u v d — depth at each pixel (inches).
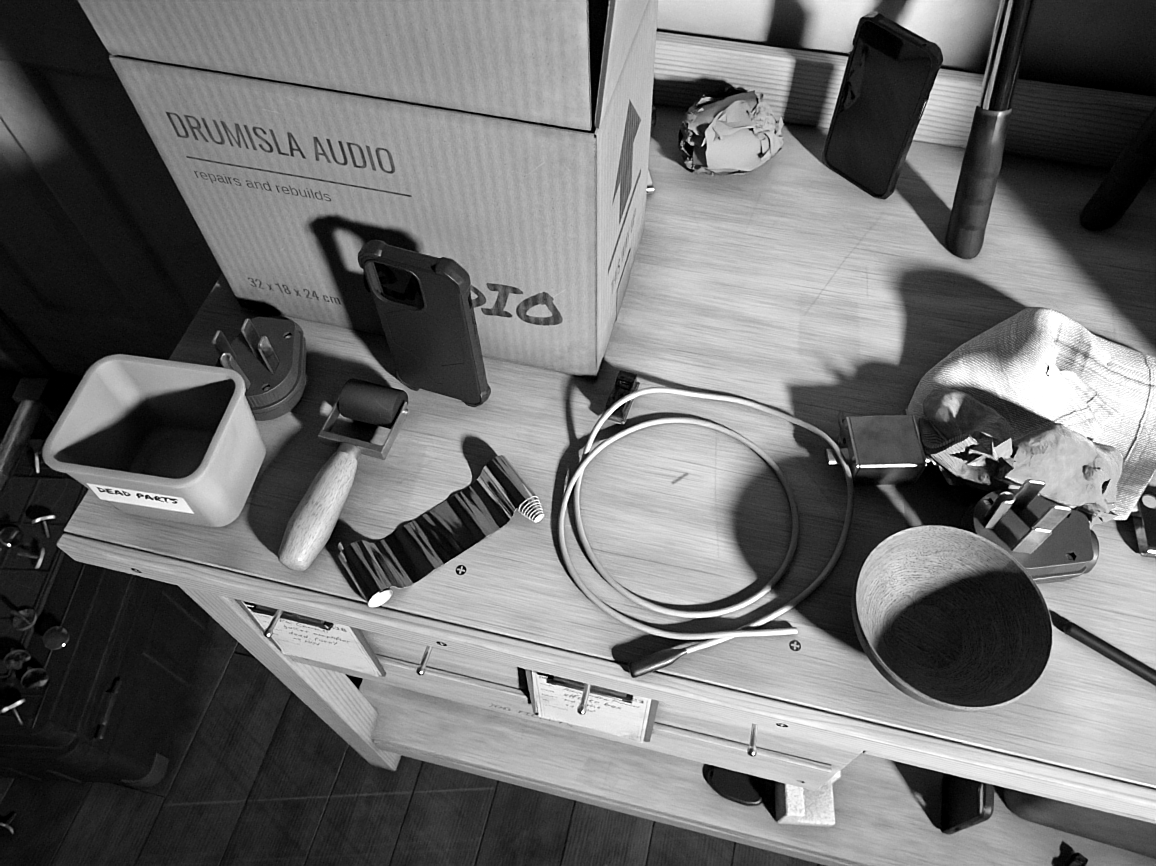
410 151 21.31
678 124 33.96
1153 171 28.83
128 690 50.46
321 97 20.60
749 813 46.18
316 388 27.50
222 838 53.19
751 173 32.42
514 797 54.17
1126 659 22.14
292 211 24.36
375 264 25.38
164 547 24.64
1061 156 32.21
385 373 27.77
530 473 25.73
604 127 20.10
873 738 21.58
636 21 20.87
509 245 23.23
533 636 23.08
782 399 26.99
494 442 26.32
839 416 25.91
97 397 24.05
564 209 21.59
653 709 28.16
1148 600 23.34
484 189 21.75
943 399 25.20
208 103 21.71
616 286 27.28
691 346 28.15
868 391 27.10
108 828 53.59
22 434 46.64
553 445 26.23
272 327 27.04
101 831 53.51
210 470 22.56
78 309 63.34
